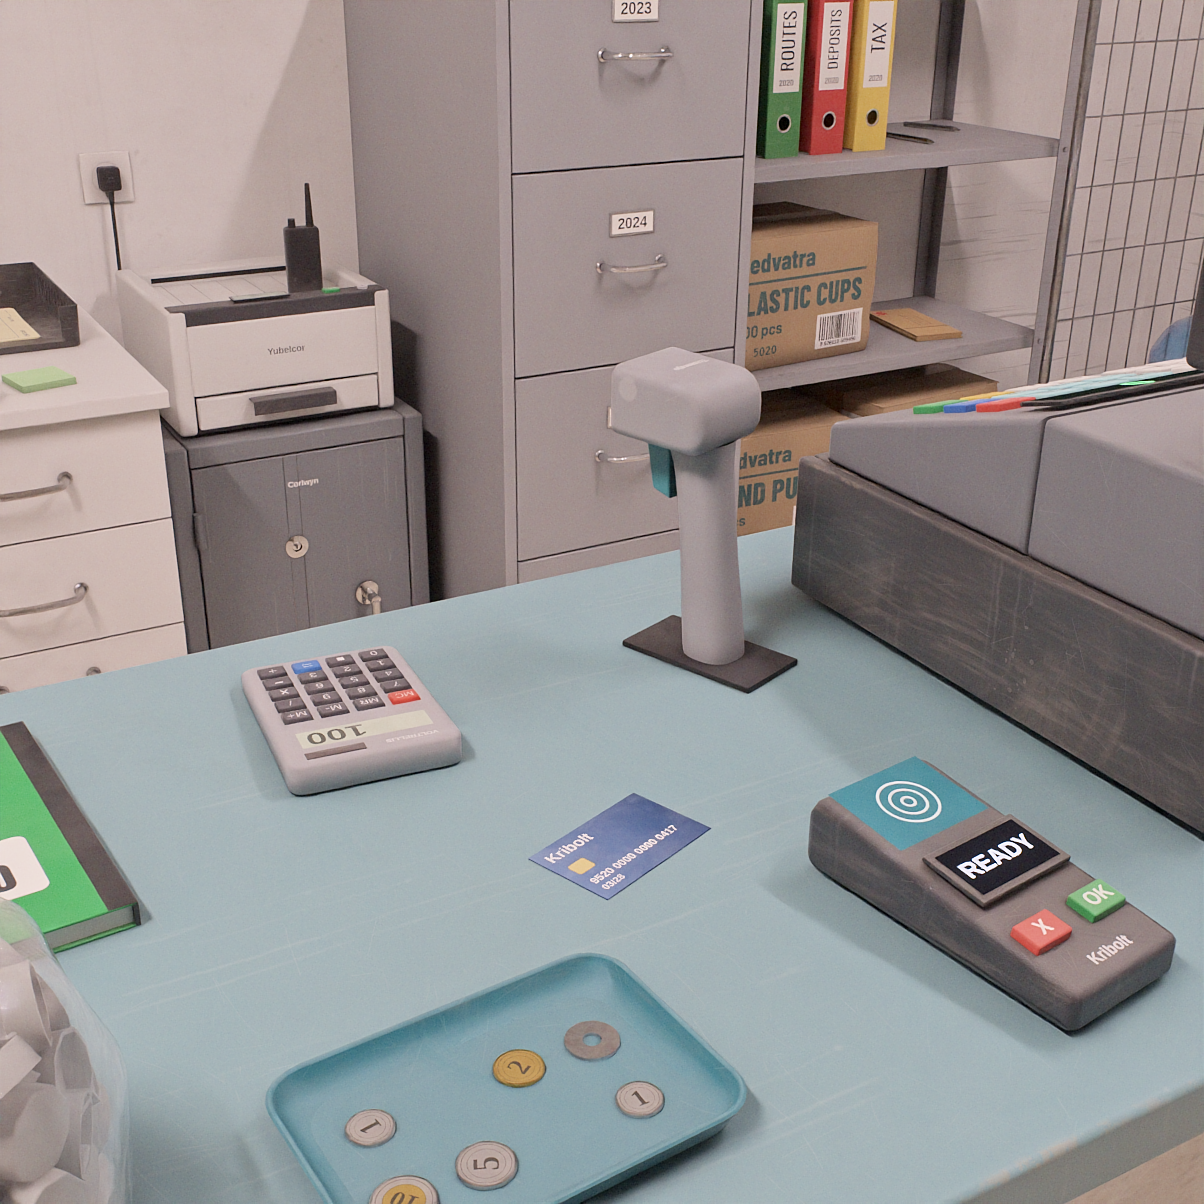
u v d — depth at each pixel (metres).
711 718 0.919
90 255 2.634
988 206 3.599
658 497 2.651
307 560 2.584
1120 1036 0.663
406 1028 0.642
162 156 2.632
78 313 2.503
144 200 2.645
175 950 0.711
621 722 0.914
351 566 2.630
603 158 2.356
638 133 2.370
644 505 2.642
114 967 0.699
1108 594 0.833
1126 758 0.829
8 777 0.824
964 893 0.701
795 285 2.964
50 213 2.577
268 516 2.518
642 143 2.380
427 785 0.846
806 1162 0.594
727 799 0.835
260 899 0.748
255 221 2.753
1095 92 3.633
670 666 0.982
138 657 2.258
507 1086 0.625
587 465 2.552
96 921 0.717
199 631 2.532
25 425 2.034
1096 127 3.676
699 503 0.942
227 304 2.400
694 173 2.446
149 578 2.221
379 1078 0.629
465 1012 0.656
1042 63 3.520
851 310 3.070
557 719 0.916
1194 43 3.700
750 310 2.925
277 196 2.756
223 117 2.659
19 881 0.736
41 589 2.148
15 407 2.034
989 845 0.723
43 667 2.192
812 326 3.026
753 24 2.400
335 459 2.540
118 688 0.948
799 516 1.055
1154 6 3.625
